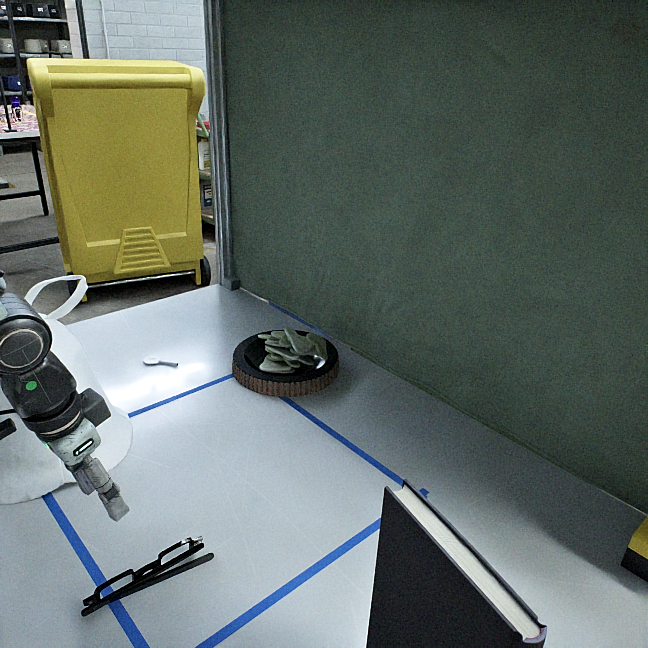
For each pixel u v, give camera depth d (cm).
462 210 86.4
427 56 82.5
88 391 48.8
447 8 78.2
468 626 40.0
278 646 58.4
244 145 122.8
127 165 306.6
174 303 131.3
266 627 60.2
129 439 86.0
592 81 67.5
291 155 112.8
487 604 37.5
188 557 67.9
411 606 46.8
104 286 357.2
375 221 100.9
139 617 60.7
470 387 94.4
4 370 39.3
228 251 137.6
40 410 43.2
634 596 65.3
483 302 87.8
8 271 373.1
